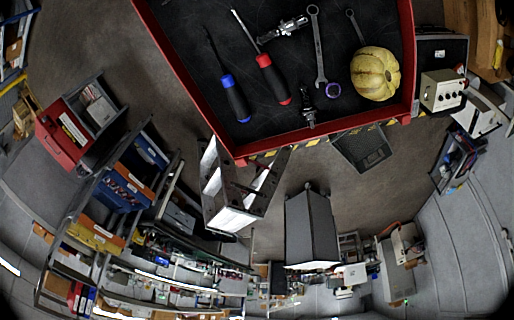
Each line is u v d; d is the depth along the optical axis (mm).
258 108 350
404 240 2455
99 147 1363
